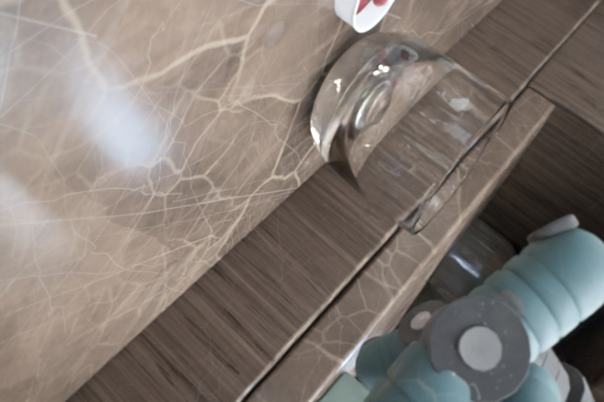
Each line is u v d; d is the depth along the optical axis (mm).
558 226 98
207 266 348
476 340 91
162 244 281
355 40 316
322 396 357
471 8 464
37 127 168
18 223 187
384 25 336
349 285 367
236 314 345
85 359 291
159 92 204
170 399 315
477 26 514
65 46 158
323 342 343
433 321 94
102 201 218
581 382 122
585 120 467
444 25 433
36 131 169
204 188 280
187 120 230
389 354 140
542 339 93
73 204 205
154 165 231
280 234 378
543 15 534
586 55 511
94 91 178
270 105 282
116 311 286
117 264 257
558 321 94
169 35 190
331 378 335
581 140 479
